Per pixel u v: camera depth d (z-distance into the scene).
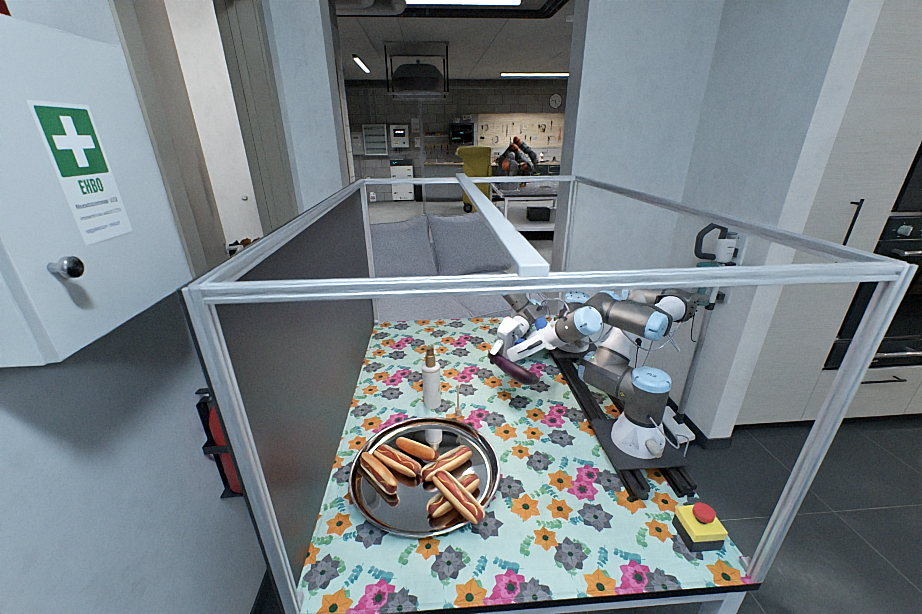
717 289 1.832
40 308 0.502
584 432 1.127
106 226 0.608
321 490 0.916
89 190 0.580
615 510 0.892
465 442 1.094
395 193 9.787
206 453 1.073
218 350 0.471
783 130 1.526
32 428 0.625
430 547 0.816
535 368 1.438
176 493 0.960
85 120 0.578
